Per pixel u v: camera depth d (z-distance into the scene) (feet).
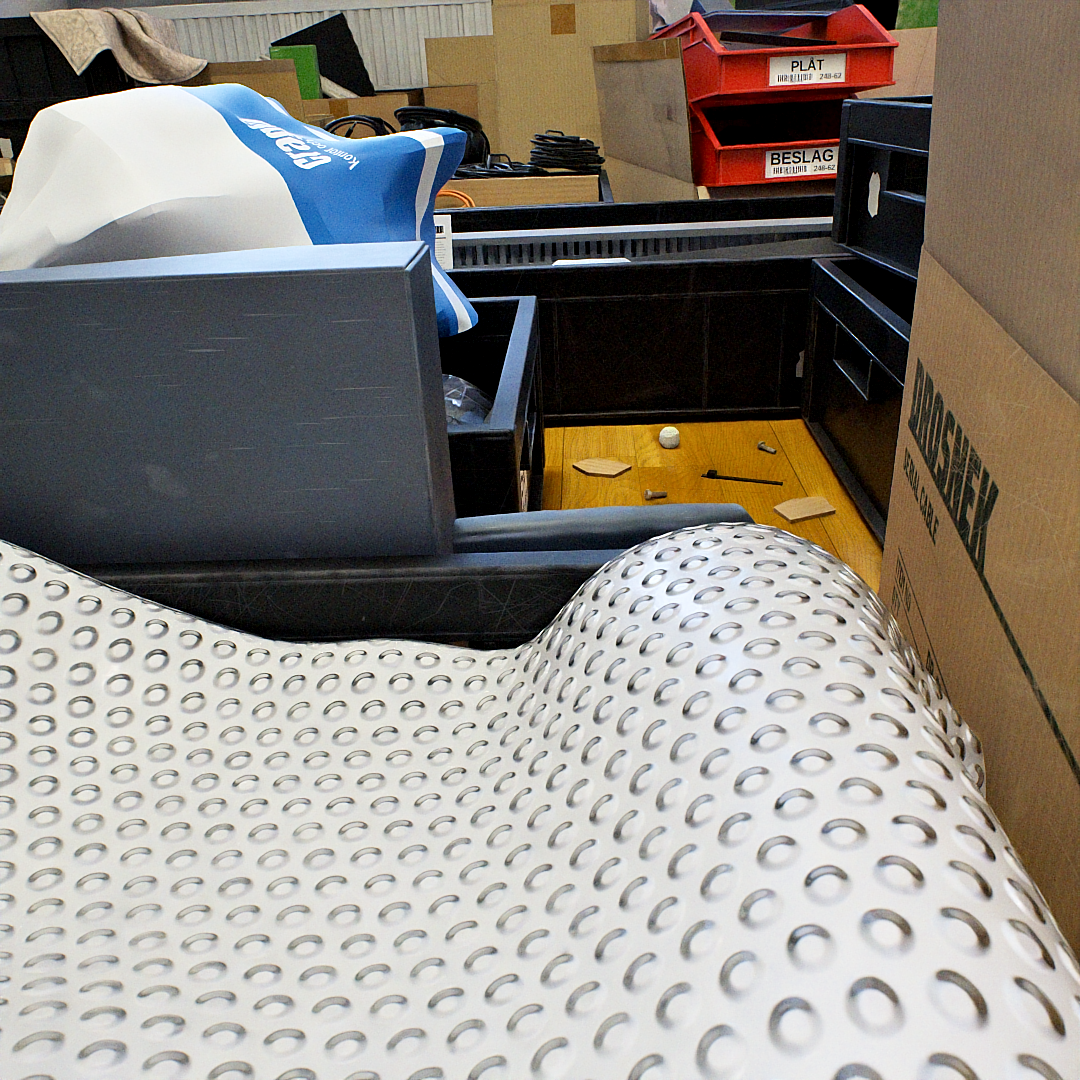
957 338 1.208
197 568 1.130
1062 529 0.819
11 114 5.900
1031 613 0.888
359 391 1.078
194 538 1.168
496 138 7.466
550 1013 0.600
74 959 0.708
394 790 0.908
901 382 1.912
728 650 0.791
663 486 2.470
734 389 2.864
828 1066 0.466
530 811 0.815
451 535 1.271
